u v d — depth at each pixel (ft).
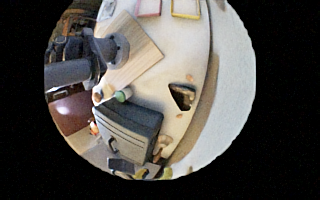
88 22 6.189
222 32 0.474
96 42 0.731
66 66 0.360
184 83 0.996
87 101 3.721
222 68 0.503
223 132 0.238
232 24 0.261
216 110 0.452
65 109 2.344
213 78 0.699
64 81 0.349
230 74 0.361
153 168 0.995
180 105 0.989
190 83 0.967
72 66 0.403
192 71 0.938
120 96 1.127
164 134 1.220
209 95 0.715
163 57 1.031
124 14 1.108
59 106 1.996
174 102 1.079
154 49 1.026
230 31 0.321
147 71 1.159
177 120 1.097
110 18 1.286
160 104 1.161
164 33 0.991
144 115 1.062
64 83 0.354
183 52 0.945
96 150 1.150
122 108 1.140
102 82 1.577
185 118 1.047
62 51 0.442
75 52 0.562
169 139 1.150
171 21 0.927
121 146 0.948
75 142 1.933
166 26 0.964
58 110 1.870
